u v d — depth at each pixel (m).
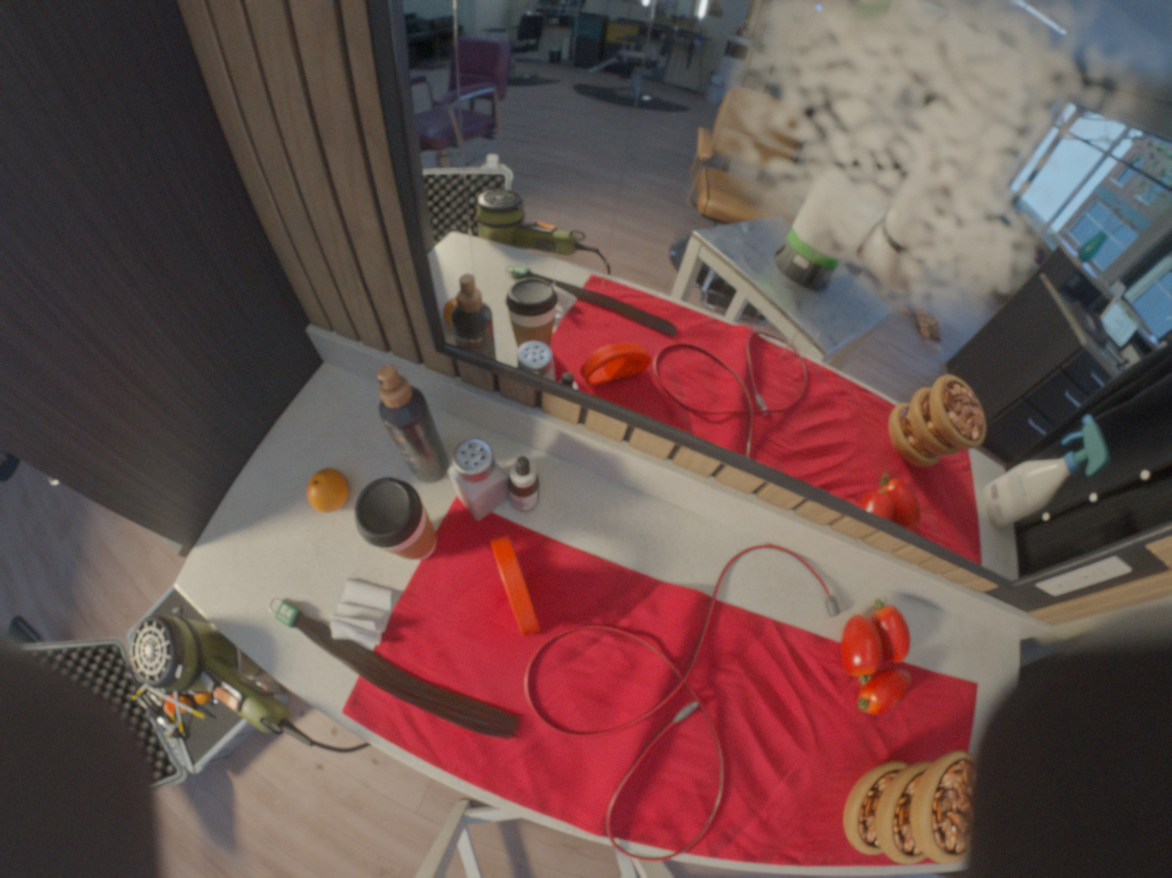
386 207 0.268
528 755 0.331
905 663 0.384
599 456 0.446
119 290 0.210
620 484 0.481
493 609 0.399
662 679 0.363
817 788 0.314
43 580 0.854
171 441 0.322
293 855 0.673
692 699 0.367
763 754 0.338
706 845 0.287
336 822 0.761
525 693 0.362
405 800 0.833
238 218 0.302
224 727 0.726
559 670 0.375
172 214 0.229
